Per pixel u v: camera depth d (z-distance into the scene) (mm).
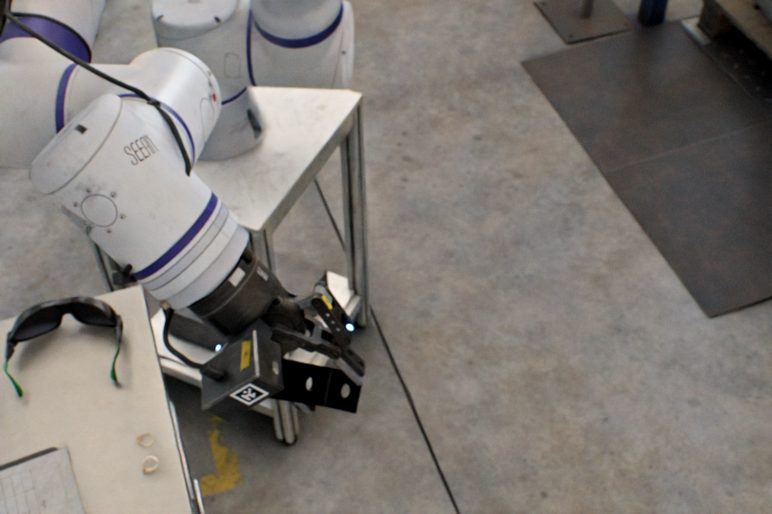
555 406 2285
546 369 2360
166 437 1249
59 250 2660
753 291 2505
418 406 2291
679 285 2541
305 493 2136
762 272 2544
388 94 3120
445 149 2929
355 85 3155
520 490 2134
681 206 2727
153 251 763
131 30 3396
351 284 2333
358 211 2132
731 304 2482
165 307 808
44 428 1261
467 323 2463
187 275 775
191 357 2213
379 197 2788
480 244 2654
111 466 1220
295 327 843
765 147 2861
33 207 2780
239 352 778
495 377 2346
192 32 1615
